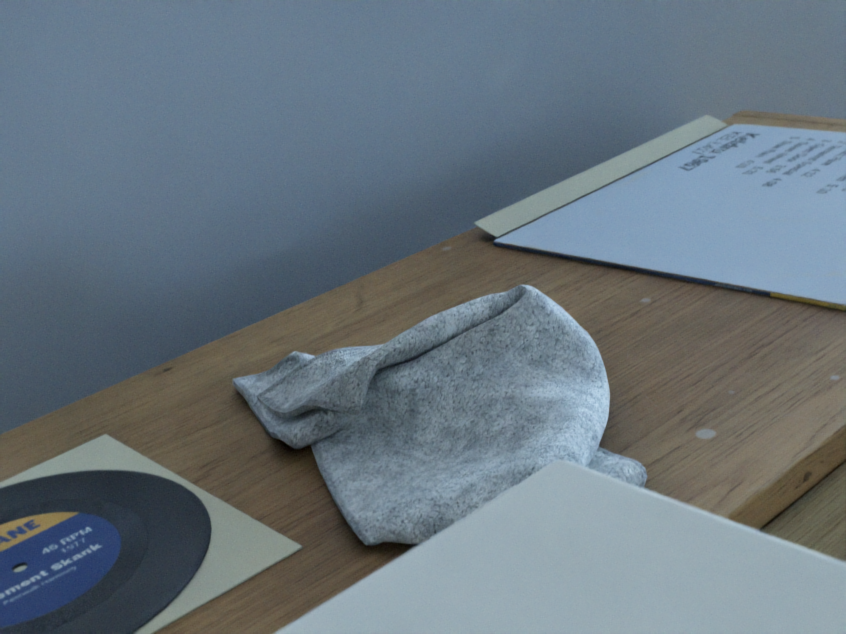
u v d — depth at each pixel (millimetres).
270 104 897
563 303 732
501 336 592
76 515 571
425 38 979
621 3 1121
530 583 304
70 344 831
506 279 784
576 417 540
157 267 863
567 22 1080
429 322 594
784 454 534
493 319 599
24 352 809
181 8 833
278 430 605
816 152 929
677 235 802
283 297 940
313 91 919
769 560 298
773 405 577
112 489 591
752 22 1258
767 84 1297
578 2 1084
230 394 681
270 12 880
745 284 709
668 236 803
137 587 507
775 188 863
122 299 850
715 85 1238
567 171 1119
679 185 901
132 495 582
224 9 855
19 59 766
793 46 1315
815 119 1029
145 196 845
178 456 619
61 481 606
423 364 590
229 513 556
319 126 929
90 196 818
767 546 303
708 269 739
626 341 669
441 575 313
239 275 909
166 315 876
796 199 834
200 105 859
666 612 285
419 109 990
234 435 632
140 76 824
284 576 504
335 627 299
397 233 1002
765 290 697
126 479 598
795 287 694
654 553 308
